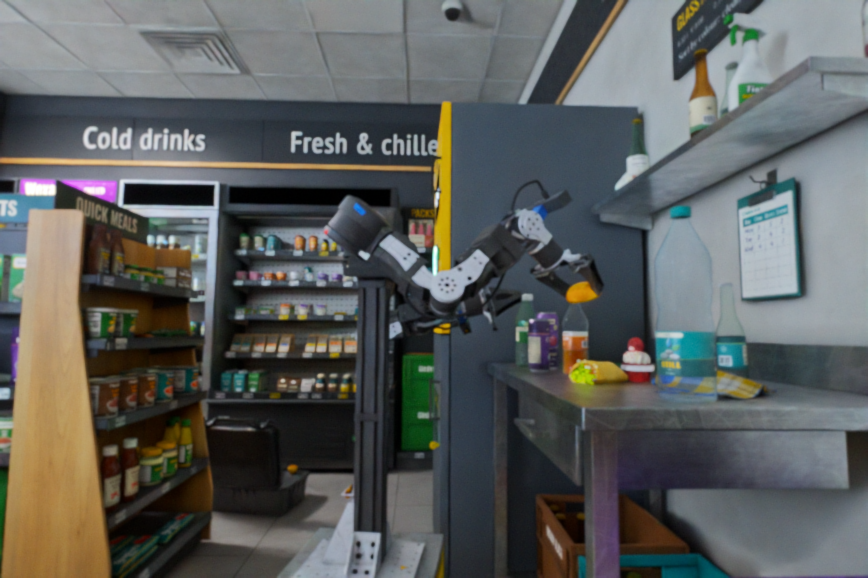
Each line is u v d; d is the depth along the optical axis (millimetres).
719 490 1422
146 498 1778
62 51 3586
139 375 1857
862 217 976
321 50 3546
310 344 3710
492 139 1869
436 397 2125
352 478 3288
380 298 1092
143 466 1889
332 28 3275
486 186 1853
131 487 1718
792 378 1109
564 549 1354
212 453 2568
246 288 3988
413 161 4311
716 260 1448
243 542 2295
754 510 1275
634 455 815
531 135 1875
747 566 1299
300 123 4303
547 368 1362
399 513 2671
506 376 1380
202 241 3651
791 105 938
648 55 1890
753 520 1278
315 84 4041
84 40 3446
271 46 3501
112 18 3198
